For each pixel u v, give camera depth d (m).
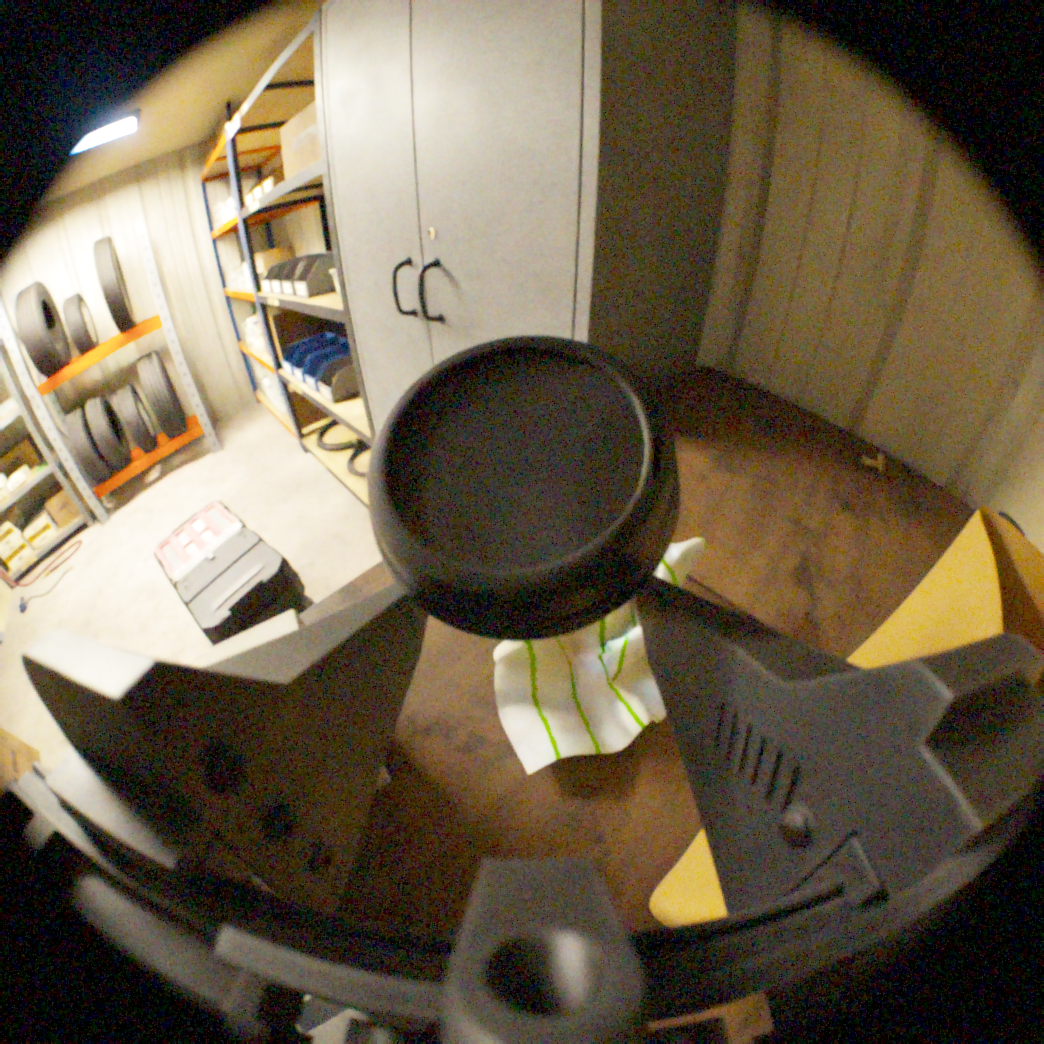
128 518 1.788
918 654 0.106
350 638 0.063
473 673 0.314
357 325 0.940
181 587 0.961
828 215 0.459
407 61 0.367
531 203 0.437
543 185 0.409
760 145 0.466
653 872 0.202
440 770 0.257
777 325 0.664
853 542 0.415
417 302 0.720
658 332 0.645
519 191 0.436
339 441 2.059
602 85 0.275
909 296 0.433
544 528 0.067
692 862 0.181
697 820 0.225
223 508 1.220
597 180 0.363
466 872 0.206
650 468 0.065
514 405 0.077
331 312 1.017
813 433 0.607
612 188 0.385
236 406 2.632
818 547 0.410
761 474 0.510
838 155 0.371
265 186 0.968
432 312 0.706
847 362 0.596
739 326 0.730
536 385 0.078
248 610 0.978
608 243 0.437
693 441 0.563
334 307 0.993
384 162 0.547
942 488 0.513
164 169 1.246
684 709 0.073
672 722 0.078
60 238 0.966
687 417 0.615
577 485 0.069
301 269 1.168
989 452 0.439
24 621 1.167
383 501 0.071
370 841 0.216
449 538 0.069
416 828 0.226
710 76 0.350
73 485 1.686
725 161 0.510
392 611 0.078
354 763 0.062
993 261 0.270
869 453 0.575
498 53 0.298
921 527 0.436
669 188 0.453
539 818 0.234
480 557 0.067
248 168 1.658
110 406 1.710
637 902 0.188
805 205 0.480
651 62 0.281
